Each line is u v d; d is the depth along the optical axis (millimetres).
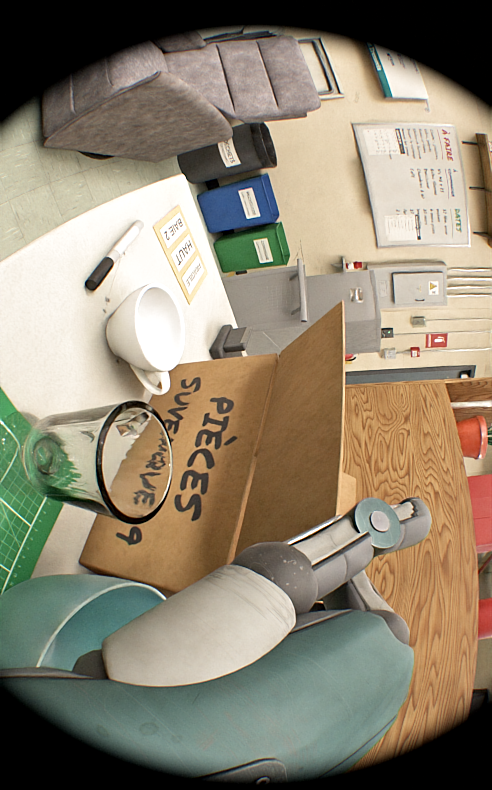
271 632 54
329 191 2162
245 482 312
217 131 1200
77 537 298
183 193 527
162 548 283
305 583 68
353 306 1537
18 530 227
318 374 315
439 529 606
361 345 1919
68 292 304
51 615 135
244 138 1676
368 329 1640
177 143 1265
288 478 263
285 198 2276
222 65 949
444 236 2144
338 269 2609
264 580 65
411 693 375
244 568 69
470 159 1621
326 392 286
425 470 721
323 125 1782
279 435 314
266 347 1974
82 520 309
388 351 2989
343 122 1729
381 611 66
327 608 87
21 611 136
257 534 253
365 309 1517
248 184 1996
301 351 377
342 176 2052
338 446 233
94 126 802
